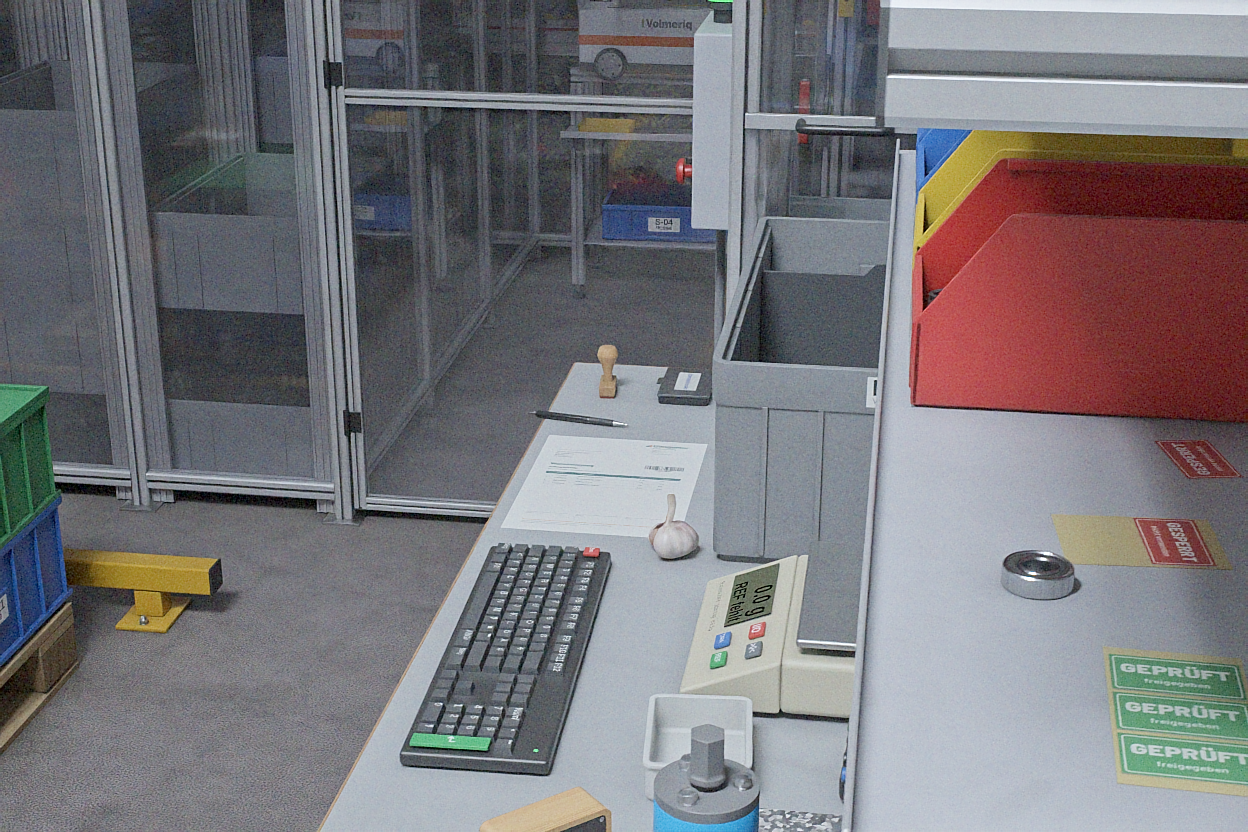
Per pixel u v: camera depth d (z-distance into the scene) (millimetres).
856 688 776
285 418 4305
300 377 4276
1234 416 1101
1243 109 526
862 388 1945
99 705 3493
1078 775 740
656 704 1696
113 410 4315
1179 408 1105
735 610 1845
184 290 4243
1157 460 1051
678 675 1812
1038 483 1020
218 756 3322
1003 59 544
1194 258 1072
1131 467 1041
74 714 3462
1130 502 995
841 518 2006
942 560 927
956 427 1100
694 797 1085
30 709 3444
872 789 730
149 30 4804
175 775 3263
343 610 3862
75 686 3562
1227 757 751
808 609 1760
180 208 4351
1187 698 796
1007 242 1085
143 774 3266
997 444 1074
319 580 3996
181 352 4299
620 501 2212
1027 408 1119
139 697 3522
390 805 1597
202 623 3808
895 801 722
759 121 2524
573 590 1935
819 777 1639
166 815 3145
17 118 4147
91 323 4310
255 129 4781
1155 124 531
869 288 2376
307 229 4072
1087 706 791
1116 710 786
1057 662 828
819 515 2006
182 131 4599
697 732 1095
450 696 1738
